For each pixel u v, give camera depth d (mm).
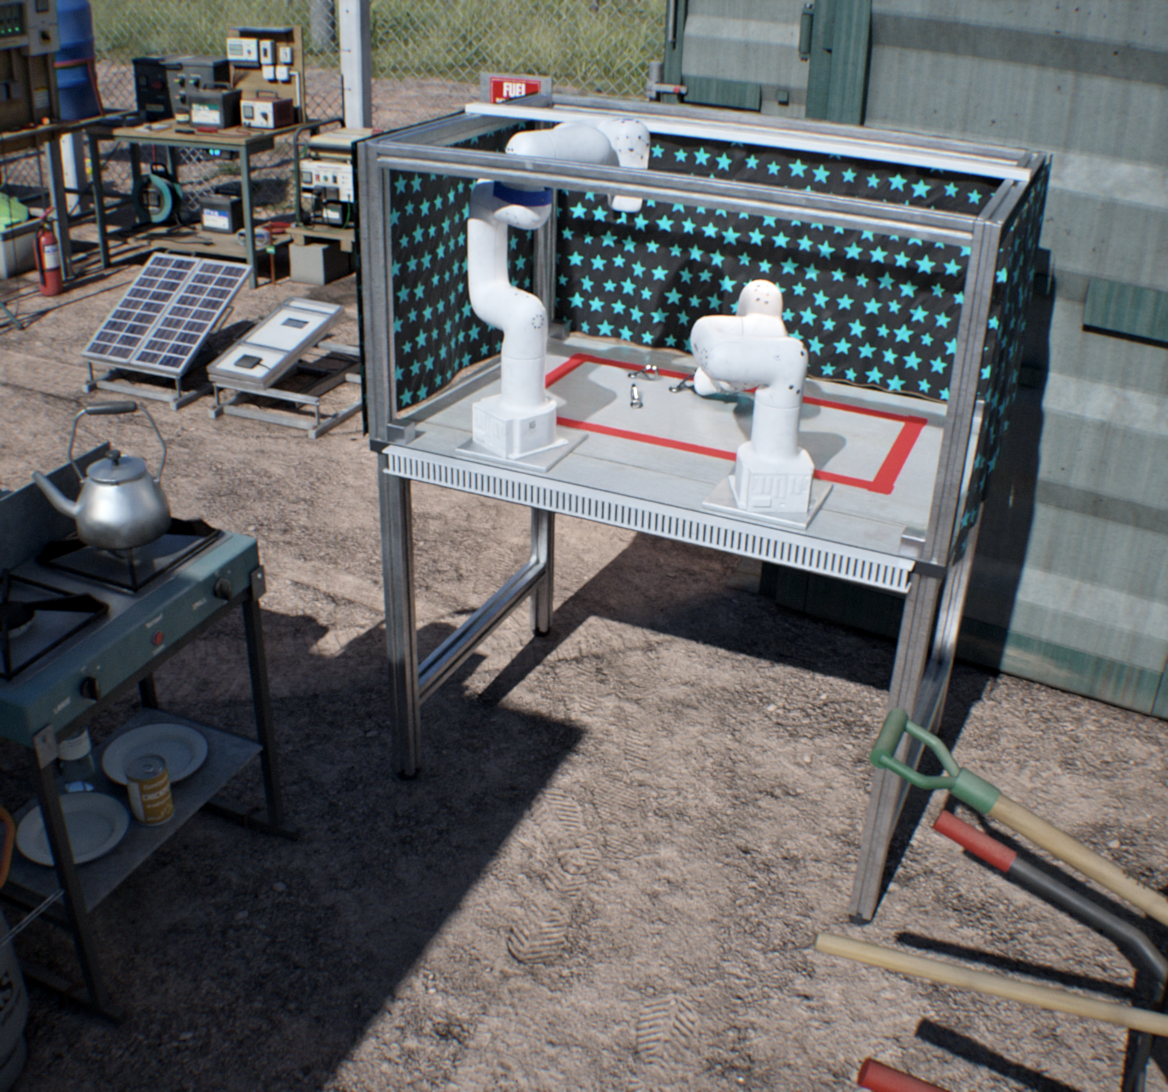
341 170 5809
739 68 5304
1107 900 2477
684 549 3777
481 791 2755
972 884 2522
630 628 3371
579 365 2793
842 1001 2243
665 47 5414
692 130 2283
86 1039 2095
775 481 2122
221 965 2272
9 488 4013
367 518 3893
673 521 2166
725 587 3581
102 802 2286
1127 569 2958
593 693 3099
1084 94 2582
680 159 2702
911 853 2606
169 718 2557
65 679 1884
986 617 3161
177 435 4412
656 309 2860
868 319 2670
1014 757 2906
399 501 2451
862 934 2395
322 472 4180
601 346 2912
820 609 3394
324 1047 2117
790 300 2734
